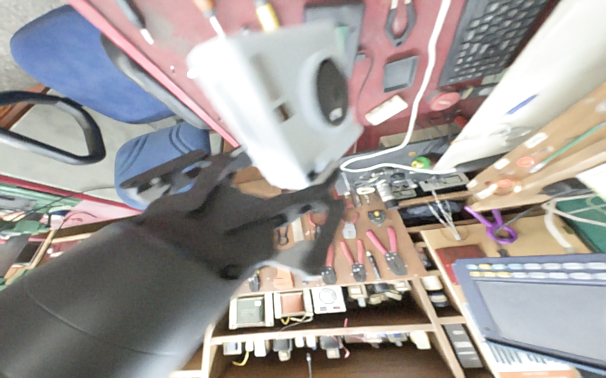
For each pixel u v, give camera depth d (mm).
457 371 626
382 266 810
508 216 823
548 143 321
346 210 122
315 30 137
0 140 630
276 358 911
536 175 346
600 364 280
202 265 80
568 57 267
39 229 843
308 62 131
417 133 709
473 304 420
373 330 726
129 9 312
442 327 731
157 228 105
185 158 147
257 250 101
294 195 128
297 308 844
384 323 754
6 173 764
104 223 1697
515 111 351
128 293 65
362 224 918
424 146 634
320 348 966
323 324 822
